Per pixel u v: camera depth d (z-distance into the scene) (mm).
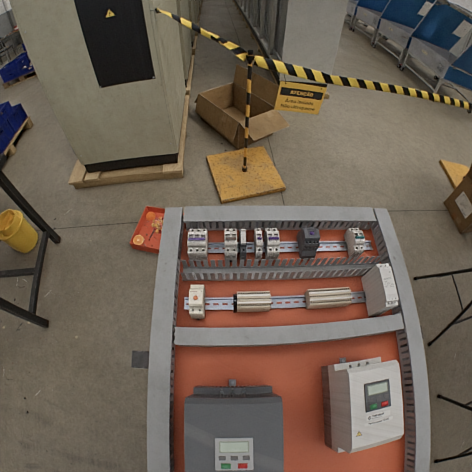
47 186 2020
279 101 1460
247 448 343
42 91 3172
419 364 543
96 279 1582
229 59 3260
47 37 915
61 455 975
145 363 643
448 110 2955
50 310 1457
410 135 2432
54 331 1387
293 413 557
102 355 1336
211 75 2960
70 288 1543
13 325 1378
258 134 1933
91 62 1132
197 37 3916
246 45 3624
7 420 1022
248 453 338
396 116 2623
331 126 2401
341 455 484
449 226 1796
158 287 672
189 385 598
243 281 745
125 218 1824
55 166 2153
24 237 1571
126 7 895
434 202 1928
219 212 792
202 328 619
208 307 705
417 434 440
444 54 3029
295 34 2034
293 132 2321
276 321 685
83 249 1694
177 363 627
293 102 1466
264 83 1997
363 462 464
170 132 1675
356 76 3151
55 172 2109
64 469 926
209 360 632
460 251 1669
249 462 329
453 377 1179
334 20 1853
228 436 357
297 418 549
